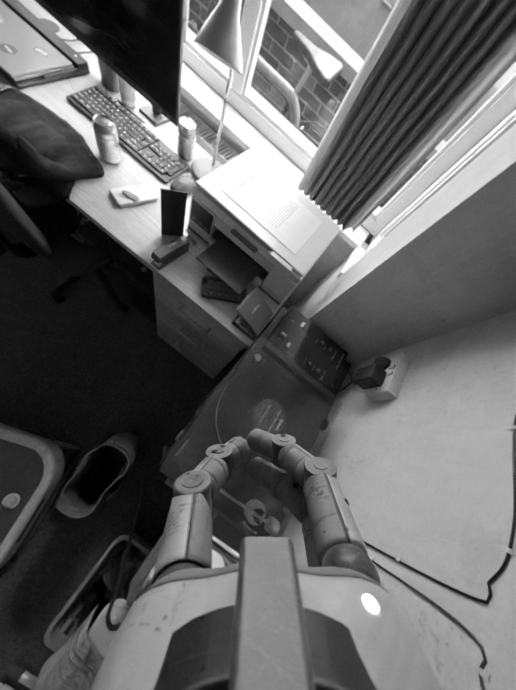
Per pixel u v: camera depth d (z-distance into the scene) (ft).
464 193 1.528
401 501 1.465
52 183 2.375
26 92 2.611
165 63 1.974
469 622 0.936
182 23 1.741
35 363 3.878
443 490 1.319
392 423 1.945
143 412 4.194
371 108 2.270
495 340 1.684
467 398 1.564
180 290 2.524
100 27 2.049
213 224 2.527
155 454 4.063
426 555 1.187
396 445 1.770
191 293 2.552
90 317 4.370
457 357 1.856
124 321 4.554
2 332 3.854
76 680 1.183
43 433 3.645
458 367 1.786
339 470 2.078
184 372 4.646
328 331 2.992
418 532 1.281
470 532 1.111
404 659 0.184
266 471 0.543
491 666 0.832
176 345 4.252
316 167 2.917
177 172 2.930
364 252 3.500
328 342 2.831
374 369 2.196
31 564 3.191
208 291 2.587
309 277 4.839
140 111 3.078
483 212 1.447
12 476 2.773
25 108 2.489
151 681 0.170
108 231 2.452
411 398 1.959
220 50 1.747
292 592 0.169
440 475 1.383
